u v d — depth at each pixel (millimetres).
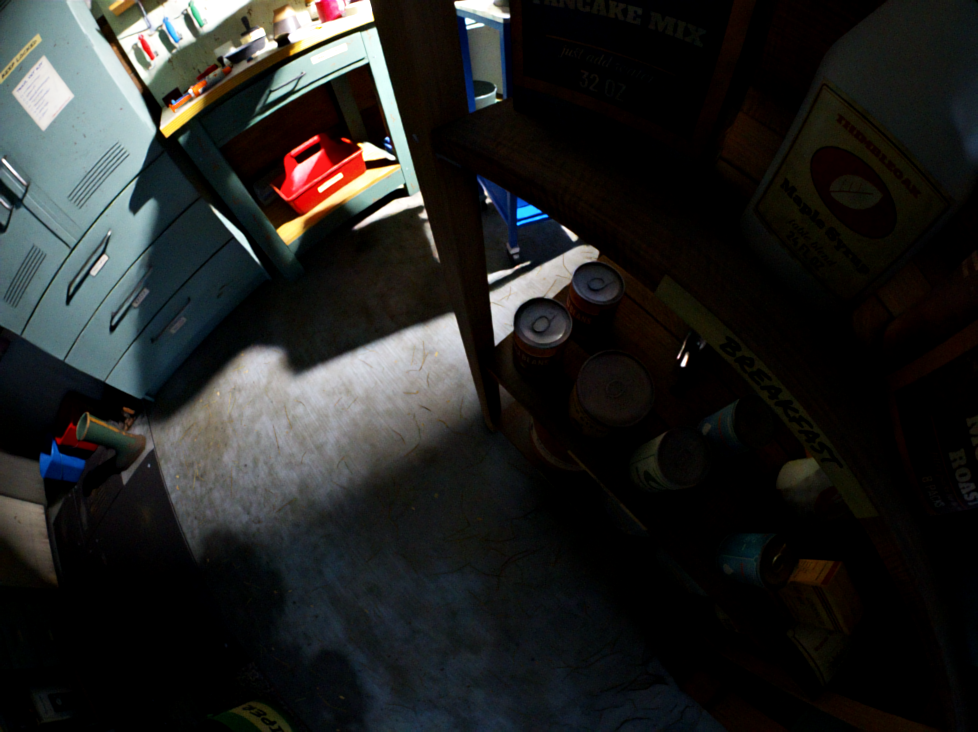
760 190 116
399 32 127
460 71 167
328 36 664
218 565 951
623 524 703
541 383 523
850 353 113
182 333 1167
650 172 162
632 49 107
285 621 876
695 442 363
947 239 117
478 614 871
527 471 1016
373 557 953
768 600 355
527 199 178
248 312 1349
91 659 675
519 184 173
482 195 1337
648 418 488
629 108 139
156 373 1156
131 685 669
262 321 1318
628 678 742
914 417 73
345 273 1359
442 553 947
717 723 603
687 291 133
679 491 444
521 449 884
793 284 120
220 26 618
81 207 507
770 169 104
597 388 408
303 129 1315
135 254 788
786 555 294
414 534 973
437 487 1021
